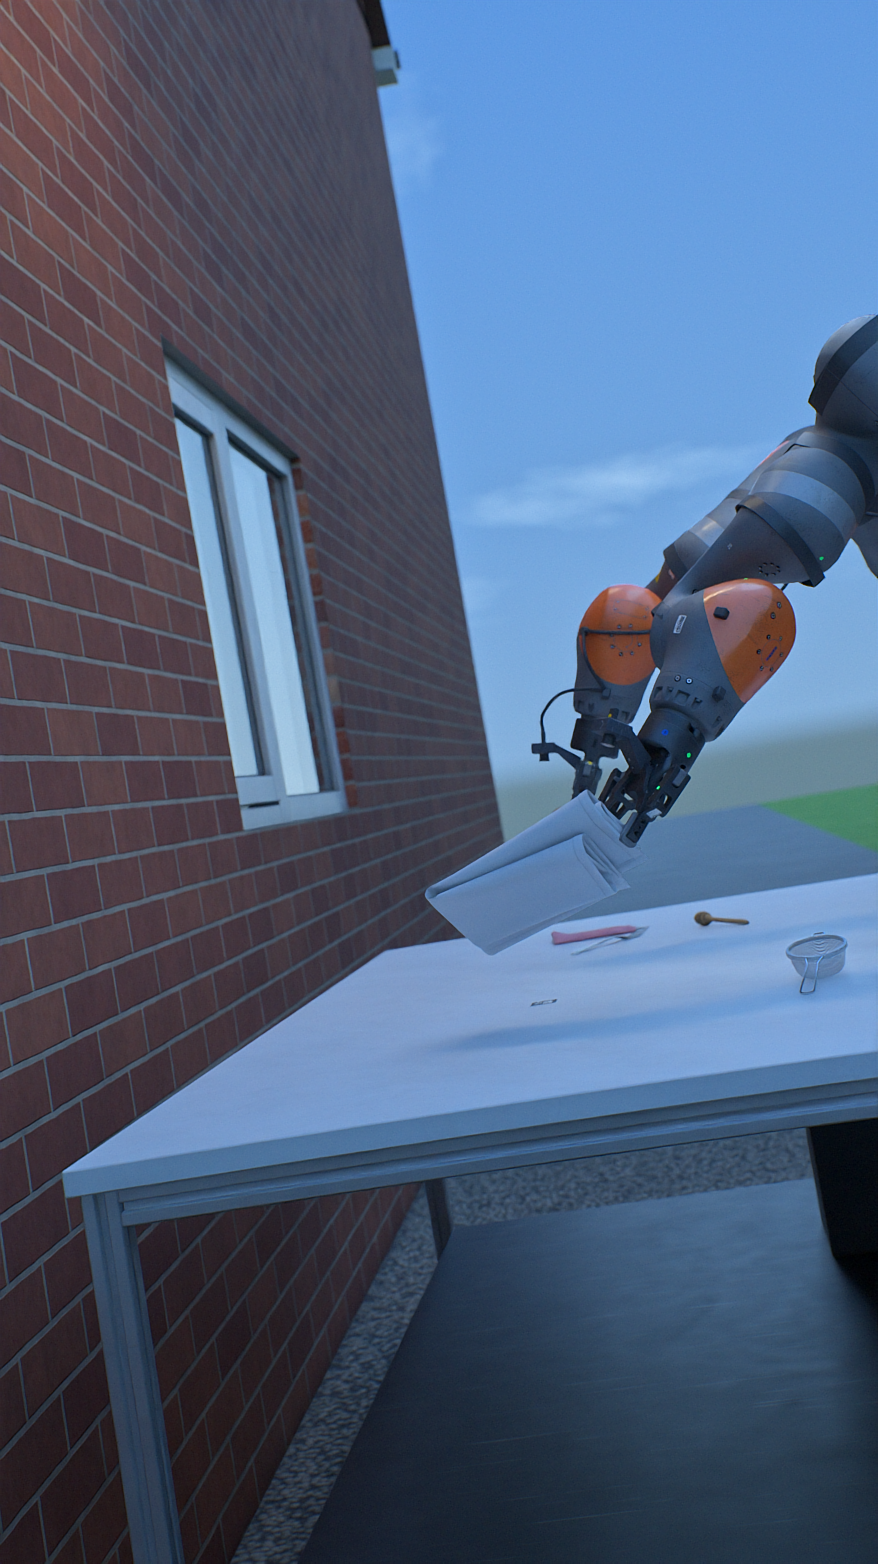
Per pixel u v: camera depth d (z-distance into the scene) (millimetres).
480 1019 2326
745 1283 2925
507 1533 2129
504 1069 1893
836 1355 2533
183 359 3913
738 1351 2612
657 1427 2375
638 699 2759
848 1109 1672
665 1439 2330
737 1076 1673
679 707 2177
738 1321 2743
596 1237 3352
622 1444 2337
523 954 3081
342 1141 1715
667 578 2799
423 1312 3062
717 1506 2107
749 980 2272
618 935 3137
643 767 2169
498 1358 2757
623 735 2152
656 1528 2076
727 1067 1691
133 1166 1737
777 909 3134
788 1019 1914
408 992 2790
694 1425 2361
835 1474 2143
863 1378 2431
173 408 3854
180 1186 1742
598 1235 3363
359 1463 2428
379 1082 1949
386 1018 2506
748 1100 1682
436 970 3058
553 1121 1692
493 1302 3051
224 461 4219
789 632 2225
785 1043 1770
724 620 2192
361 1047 2253
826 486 2248
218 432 4208
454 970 3007
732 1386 2478
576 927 3432
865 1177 2985
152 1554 1755
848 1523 2011
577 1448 2349
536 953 3061
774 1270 2970
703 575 2296
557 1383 2603
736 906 3318
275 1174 1732
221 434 4282
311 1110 1843
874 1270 2887
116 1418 1750
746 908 3246
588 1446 2349
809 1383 2444
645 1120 1693
